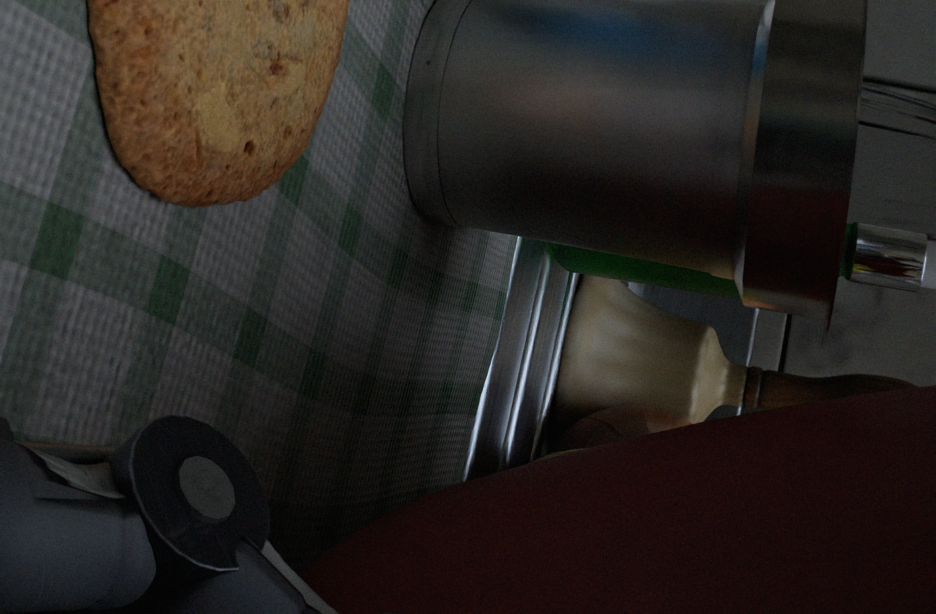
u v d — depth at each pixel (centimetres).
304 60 16.0
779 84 19.0
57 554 6.1
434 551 14.5
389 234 22.7
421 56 22.0
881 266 33.9
